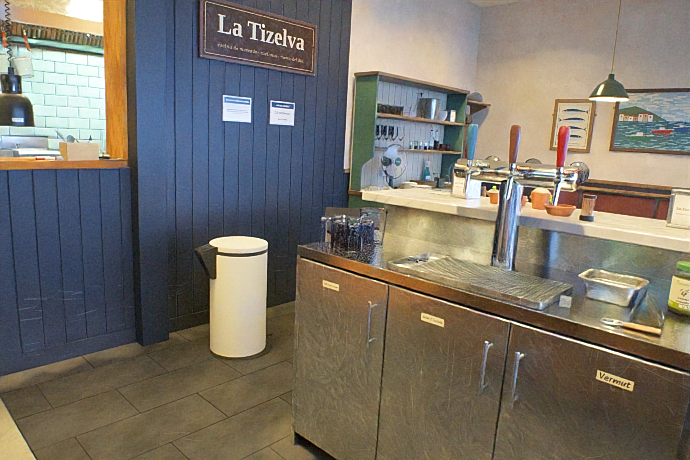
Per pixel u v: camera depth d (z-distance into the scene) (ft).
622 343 3.818
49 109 14.835
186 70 9.913
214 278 9.303
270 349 10.060
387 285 5.455
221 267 9.222
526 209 6.167
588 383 4.032
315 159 12.924
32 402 7.610
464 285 4.809
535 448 4.415
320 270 6.196
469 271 5.270
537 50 16.444
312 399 6.569
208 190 10.766
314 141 12.800
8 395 7.755
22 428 6.925
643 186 14.577
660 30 13.891
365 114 13.279
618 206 15.013
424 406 5.261
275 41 11.285
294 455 6.741
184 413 7.606
